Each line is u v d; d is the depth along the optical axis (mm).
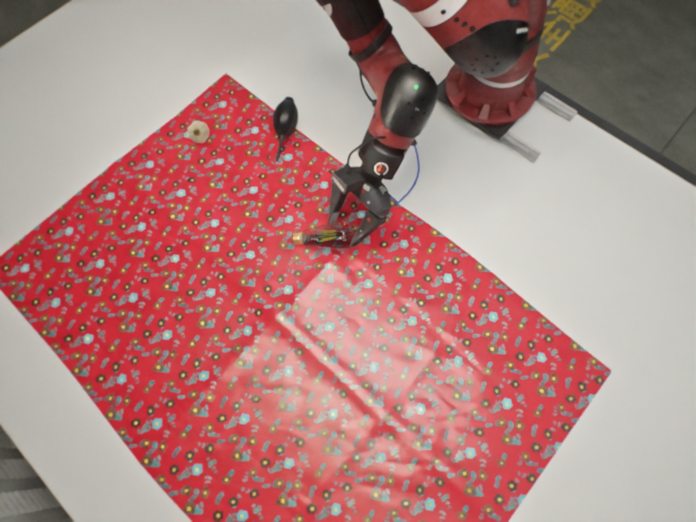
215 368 916
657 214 1024
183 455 858
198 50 1228
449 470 837
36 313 966
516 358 912
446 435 863
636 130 1952
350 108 1147
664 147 1923
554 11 2212
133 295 976
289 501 827
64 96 1179
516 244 1004
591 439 856
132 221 1041
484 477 835
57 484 845
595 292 960
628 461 841
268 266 995
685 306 946
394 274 982
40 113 1160
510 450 851
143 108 1160
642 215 1023
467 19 679
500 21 701
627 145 1095
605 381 893
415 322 943
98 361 926
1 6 2297
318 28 1248
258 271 990
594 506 815
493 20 694
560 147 1093
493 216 1030
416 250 1002
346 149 1103
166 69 1205
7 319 963
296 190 1062
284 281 981
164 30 1257
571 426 864
